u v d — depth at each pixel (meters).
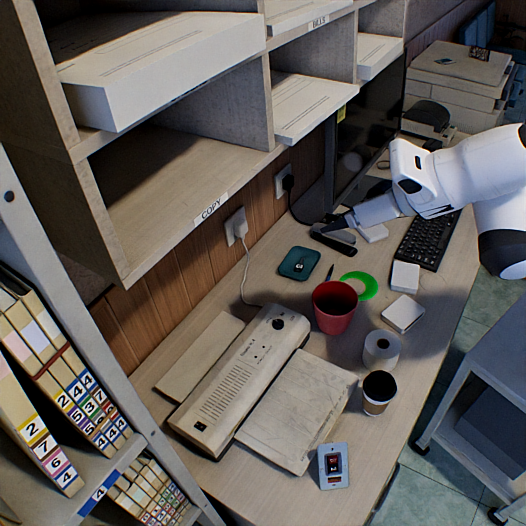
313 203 1.379
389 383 0.796
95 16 0.495
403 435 0.823
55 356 0.307
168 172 0.530
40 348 0.295
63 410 0.337
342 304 1.037
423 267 1.133
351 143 1.110
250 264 1.205
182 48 0.327
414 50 1.926
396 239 1.229
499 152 0.471
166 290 0.993
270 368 0.881
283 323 0.943
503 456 1.169
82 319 0.308
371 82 1.079
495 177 0.484
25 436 0.312
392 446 0.809
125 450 0.426
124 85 0.294
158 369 0.985
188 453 0.836
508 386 0.955
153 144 0.588
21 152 0.349
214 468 0.810
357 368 0.944
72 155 0.302
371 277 1.123
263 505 0.752
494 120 1.603
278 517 0.734
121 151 0.584
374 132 1.237
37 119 0.294
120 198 0.499
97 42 0.383
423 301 1.060
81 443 0.434
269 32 0.452
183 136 0.596
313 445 0.795
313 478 0.781
